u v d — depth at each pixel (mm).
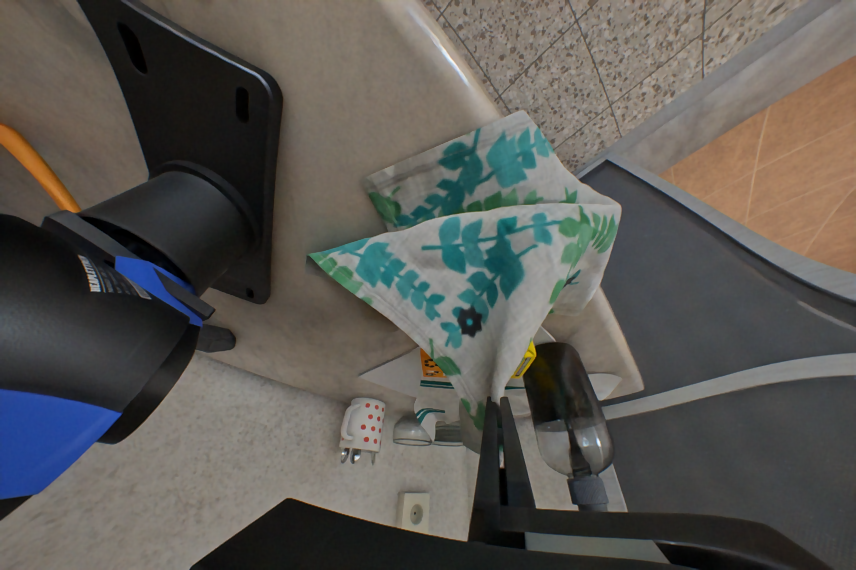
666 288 494
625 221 661
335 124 105
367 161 118
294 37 79
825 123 636
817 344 265
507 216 120
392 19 76
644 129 713
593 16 523
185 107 89
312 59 85
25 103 96
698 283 415
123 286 67
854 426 229
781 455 247
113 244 77
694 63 560
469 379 128
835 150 688
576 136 768
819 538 224
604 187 787
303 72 89
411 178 121
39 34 79
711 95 605
